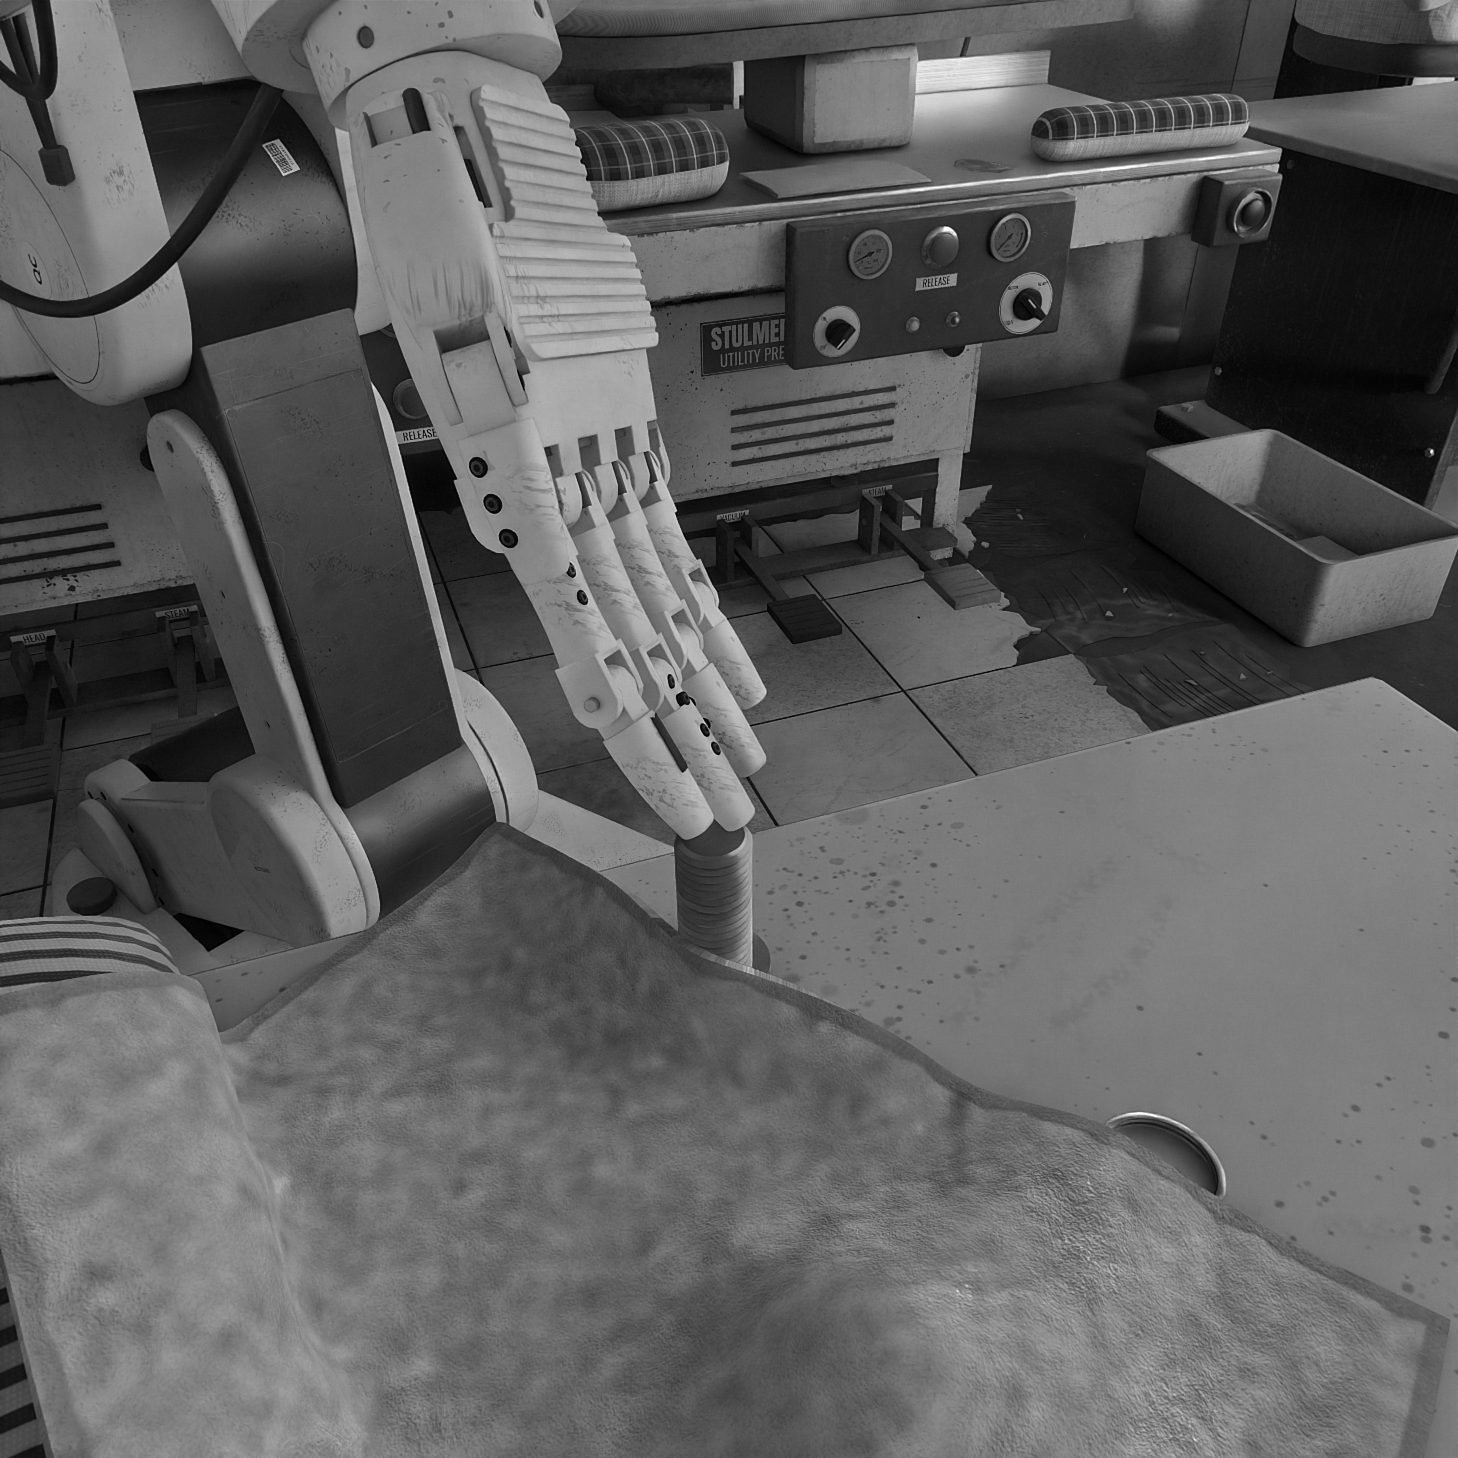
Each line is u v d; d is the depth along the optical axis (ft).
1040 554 8.131
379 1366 0.873
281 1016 1.132
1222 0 9.092
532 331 0.840
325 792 2.845
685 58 4.977
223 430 2.412
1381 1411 0.844
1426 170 5.854
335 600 2.693
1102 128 5.451
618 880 1.292
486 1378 0.866
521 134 0.880
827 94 5.516
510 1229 0.955
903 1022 1.134
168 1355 0.749
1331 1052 1.102
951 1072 1.088
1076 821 1.361
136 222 2.128
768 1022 1.047
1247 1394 0.851
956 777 6.191
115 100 2.029
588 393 0.929
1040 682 6.873
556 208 0.914
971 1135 1.000
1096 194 5.482
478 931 1.214
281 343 2.444
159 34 2.193
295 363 2.477
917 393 7.004
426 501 8.863
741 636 7.304
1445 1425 0.848
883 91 5.595
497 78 0.881
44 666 6.132
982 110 6.553
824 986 1.170
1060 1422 0.793
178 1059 0.894
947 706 6.694
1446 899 1.257
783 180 5.184
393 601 2.800
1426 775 1.421
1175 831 1.346
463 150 0.842
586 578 0.942
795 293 5.111
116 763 3.836
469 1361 0.876
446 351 0.708
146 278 1.307
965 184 5.242
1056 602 7.624
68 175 2.014
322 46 0.851
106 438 5.643
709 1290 0.896
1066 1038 1.117
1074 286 9.971
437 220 0.670
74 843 5.858
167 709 6.748
